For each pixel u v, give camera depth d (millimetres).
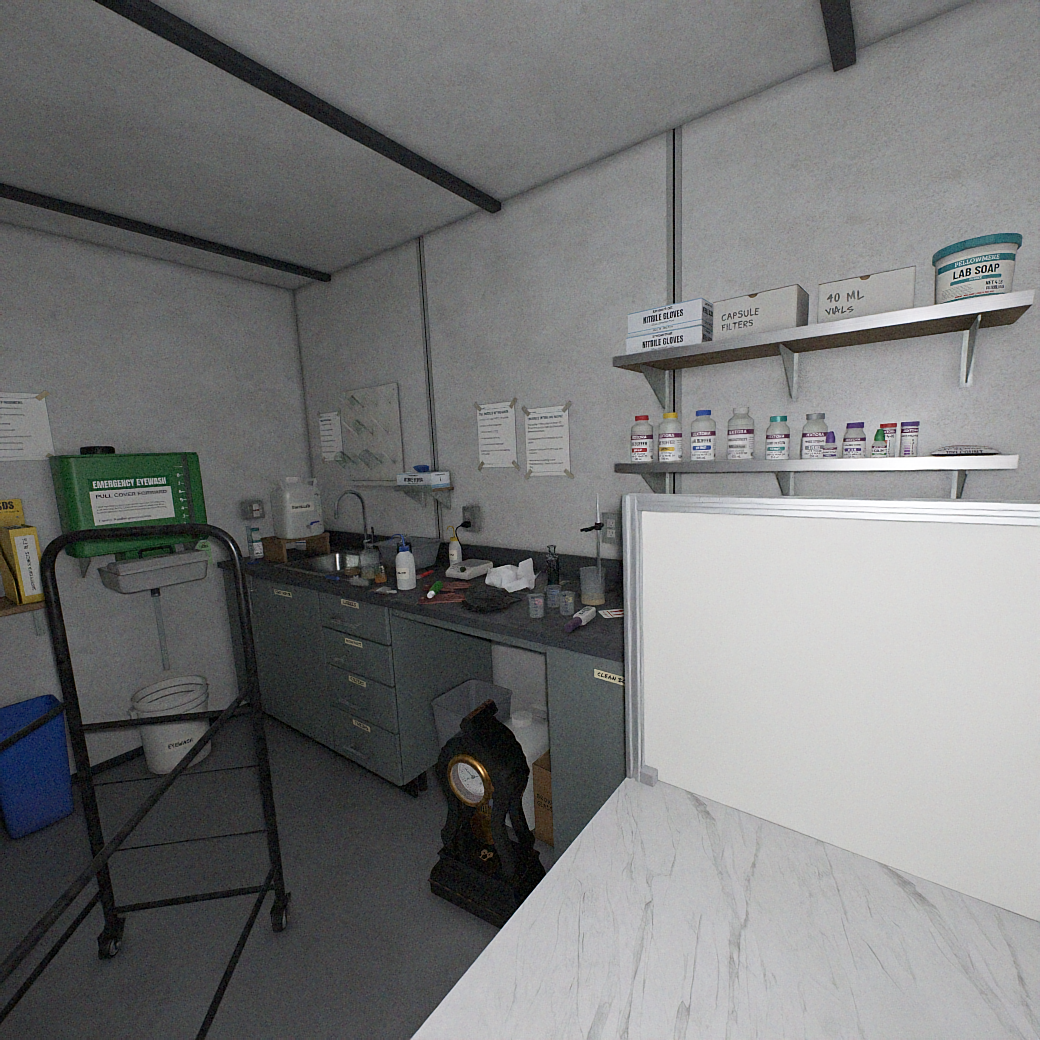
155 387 2501
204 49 1206
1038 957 670
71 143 1577
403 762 2044
